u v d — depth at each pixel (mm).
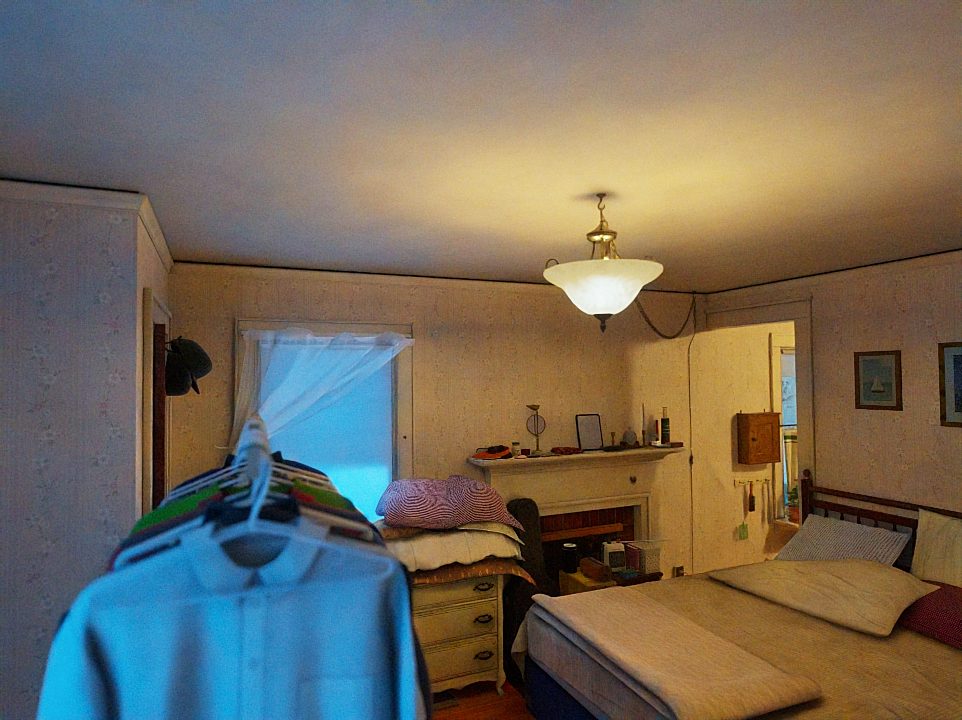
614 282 1970
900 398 3343
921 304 3259
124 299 2003
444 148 1671
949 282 3134
